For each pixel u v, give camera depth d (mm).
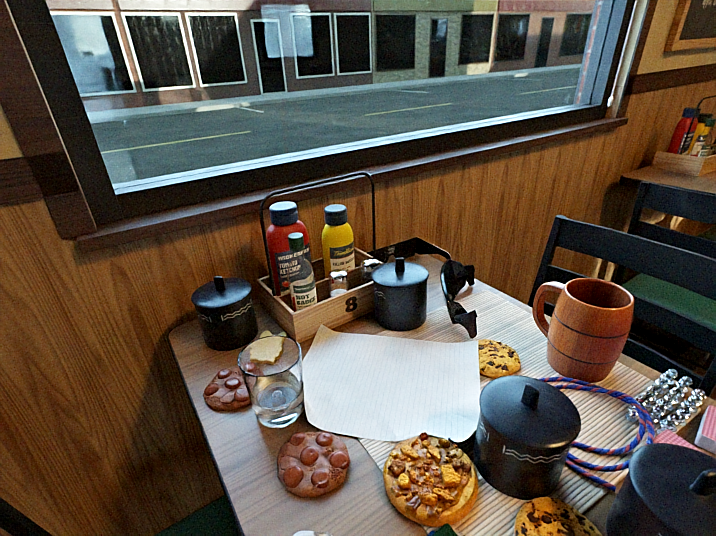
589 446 478
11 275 623
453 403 554
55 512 826
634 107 1410
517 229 1320
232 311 654
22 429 725
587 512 420
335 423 536
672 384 565
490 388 451
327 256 791
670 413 522
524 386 449
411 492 426
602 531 403
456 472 444
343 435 521
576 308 536
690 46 1401
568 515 404
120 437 838
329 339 699
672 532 322
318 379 610
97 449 820
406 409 550
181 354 684
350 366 632
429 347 663
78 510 854
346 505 439
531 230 1368
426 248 926
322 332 707
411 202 1017
